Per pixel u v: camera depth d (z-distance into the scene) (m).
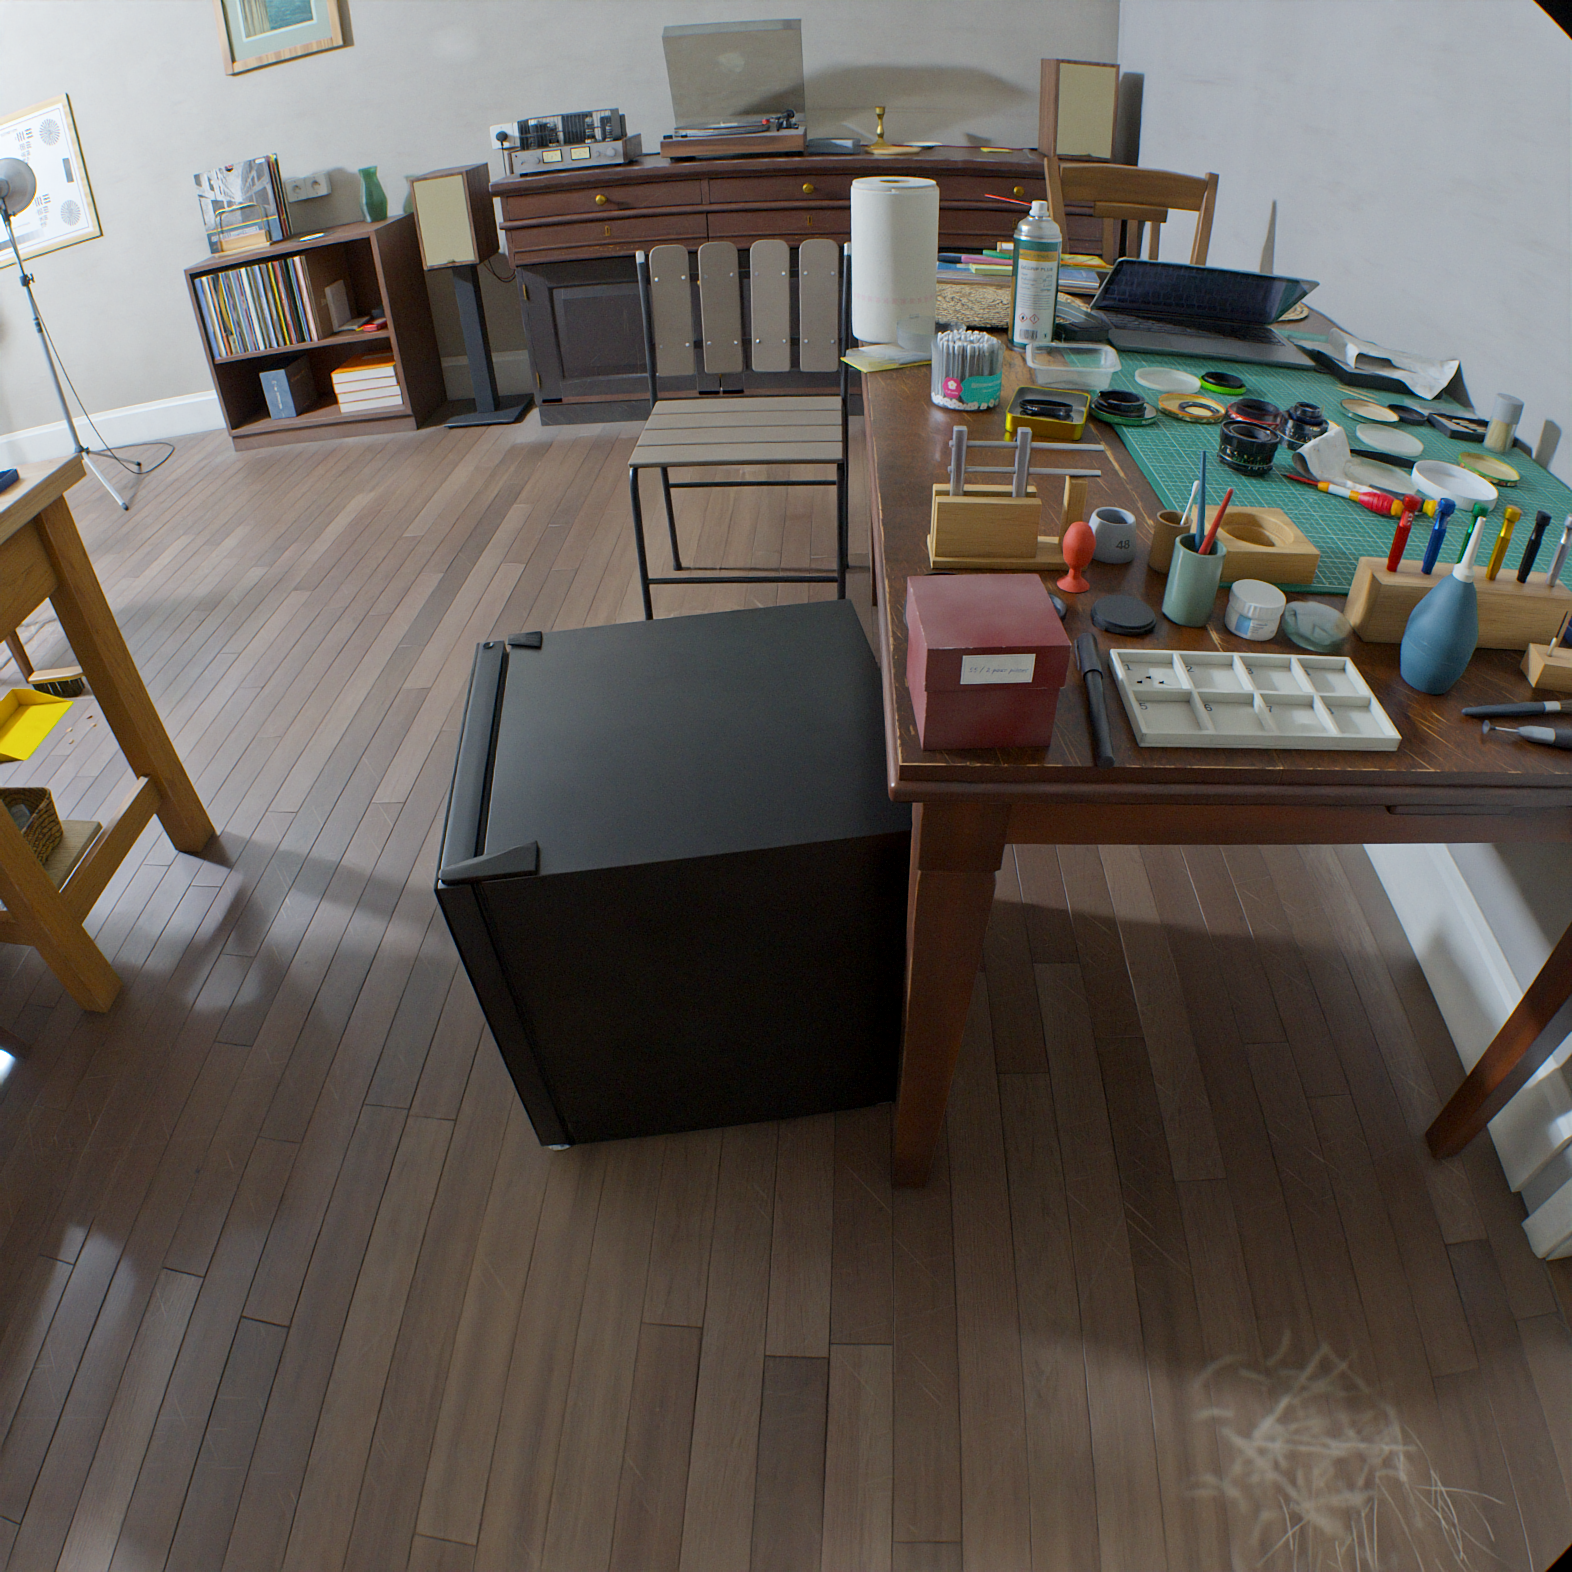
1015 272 1.206
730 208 2.661
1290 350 1.276
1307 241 1.611
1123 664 0.674
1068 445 0.737
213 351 3.114
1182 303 1.344
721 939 0.975
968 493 0.779
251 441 3.359
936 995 0.875
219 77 2.711
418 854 1.649
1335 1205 1.072
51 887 1.271
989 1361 0.981
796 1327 1.028
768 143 2.539
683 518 2.593
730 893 0.933
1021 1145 1.188
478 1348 1.012
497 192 2.638
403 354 3.152
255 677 2.120
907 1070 0.964
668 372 1.985
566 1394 0.972
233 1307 1.034
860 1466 0.901
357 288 3.274
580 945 0.954
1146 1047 1.286
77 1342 0.973
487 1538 0.843
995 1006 1.357
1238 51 1.738
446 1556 0.825
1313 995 1.323
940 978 0.857
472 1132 1.237
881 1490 0.879
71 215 3.004
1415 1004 1.289
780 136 2.523
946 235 2.680
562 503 2.719
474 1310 1.048
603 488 2.782
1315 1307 0.975
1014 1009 1.351
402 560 2.514
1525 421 1.045
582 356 3.062
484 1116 1.255
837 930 0.989
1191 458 0.965
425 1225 1.133
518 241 2.760
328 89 2.777
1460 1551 0.726
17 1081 1.278
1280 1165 1.126
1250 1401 0.904
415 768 1.829
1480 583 0.659
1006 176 2.539
